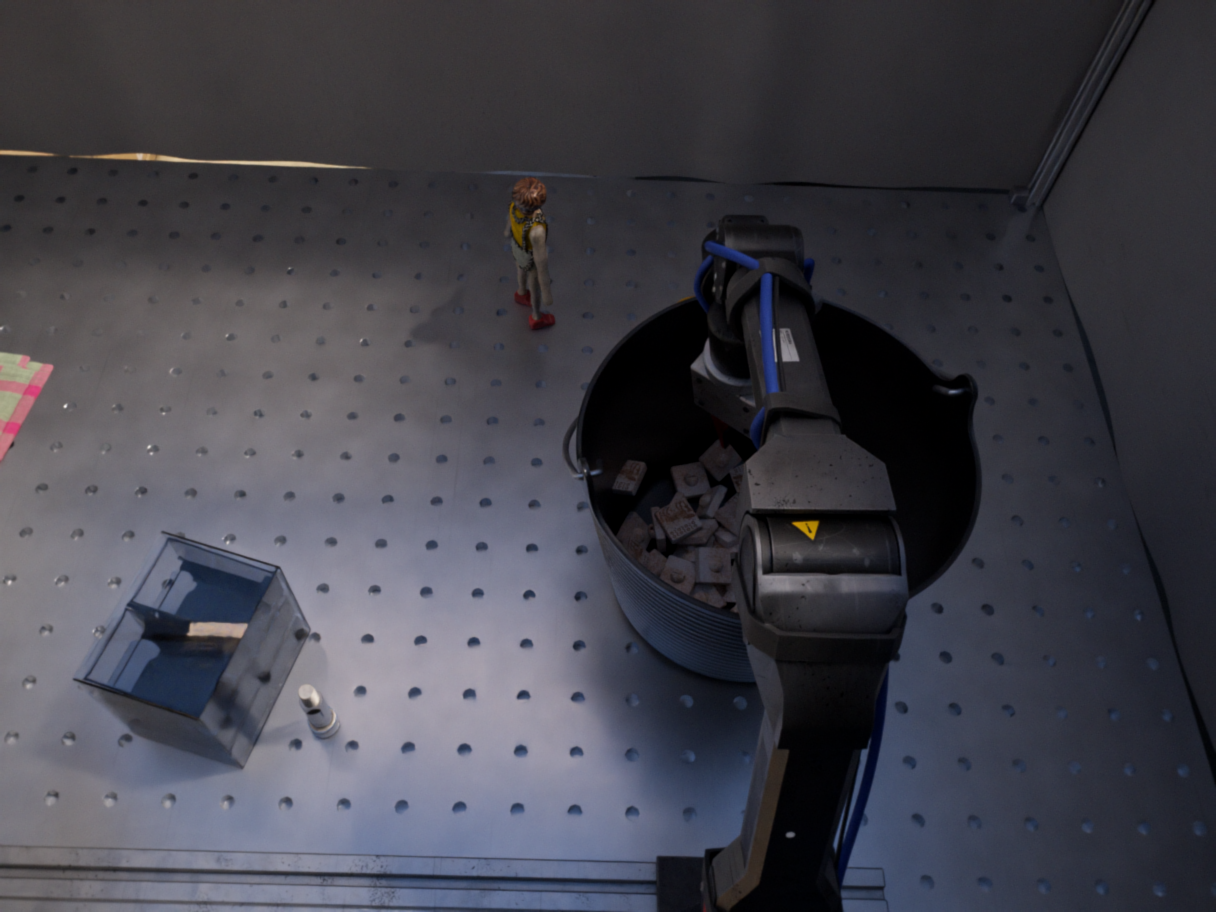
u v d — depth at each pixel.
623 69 1.198
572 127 1.271
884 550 0.554
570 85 1.219
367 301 1.208
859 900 0.837
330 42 1.173
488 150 1.303
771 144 1.285
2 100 1.252
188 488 1.065
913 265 1.271
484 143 1.293
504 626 0.996
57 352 1.152
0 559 1.014
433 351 1.172
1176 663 1.001
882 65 1.188
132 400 1.121
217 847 0.878
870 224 1.306
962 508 0.852
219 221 1.267
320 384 1.141
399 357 1.166
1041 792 0.929
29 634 0.974
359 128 1.275
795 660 0.546
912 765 0.949
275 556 1.027
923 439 0.929
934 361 1.197
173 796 0.910
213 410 1.126
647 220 1.295
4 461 1.074
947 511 0.878
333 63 1.196
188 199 1.286
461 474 1.086
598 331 1.196
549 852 0.886
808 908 0.663
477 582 1.020
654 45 1.173
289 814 0.895
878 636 0.542
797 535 0.557
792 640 0.540
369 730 0.937
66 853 0.834
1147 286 1.095
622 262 1.256
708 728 0.950
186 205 1.289
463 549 1.039
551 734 0.941
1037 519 1.082
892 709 0.966
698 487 1.068
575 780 0.920
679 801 0.913
